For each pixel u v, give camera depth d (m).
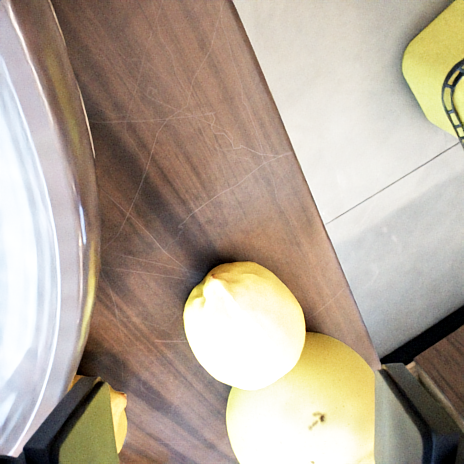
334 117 1.086
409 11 1.002
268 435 0.217
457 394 1.433
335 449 0.212
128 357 0.235
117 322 0.221
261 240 0.225
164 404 0.265
